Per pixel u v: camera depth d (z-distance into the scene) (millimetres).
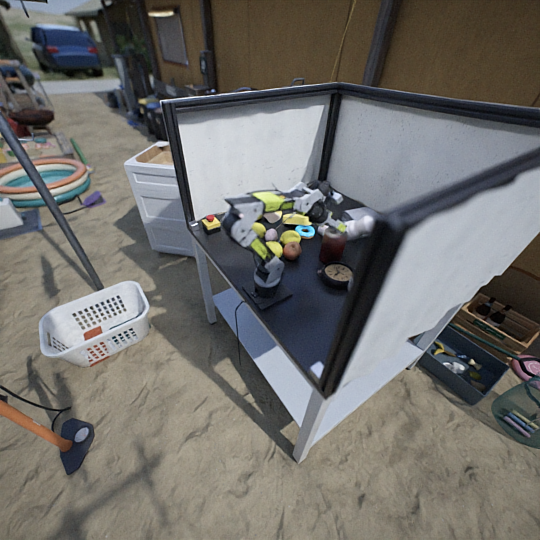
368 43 2050
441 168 1153
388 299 499
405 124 1209
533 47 1428
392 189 1386
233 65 3451
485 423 1455
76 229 2802
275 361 1444
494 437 1409
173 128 1057
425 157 1185
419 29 1768
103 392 1545
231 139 1268
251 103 1164
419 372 1655
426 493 1237
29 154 3911
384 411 1488
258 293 980
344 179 1599
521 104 1527
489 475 1299
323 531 1139
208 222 1295
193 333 1850
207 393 1544
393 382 1606
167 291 2145
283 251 1147
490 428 1439
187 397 1526
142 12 4903
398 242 397
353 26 2083
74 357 1529
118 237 2700
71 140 4847
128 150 4675
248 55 3152
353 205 1542
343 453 1337
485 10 1530
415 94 1116
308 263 1154
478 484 1272
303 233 1266
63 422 1433
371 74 1989
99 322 1916
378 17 1829
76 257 2461
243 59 3238
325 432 1192
